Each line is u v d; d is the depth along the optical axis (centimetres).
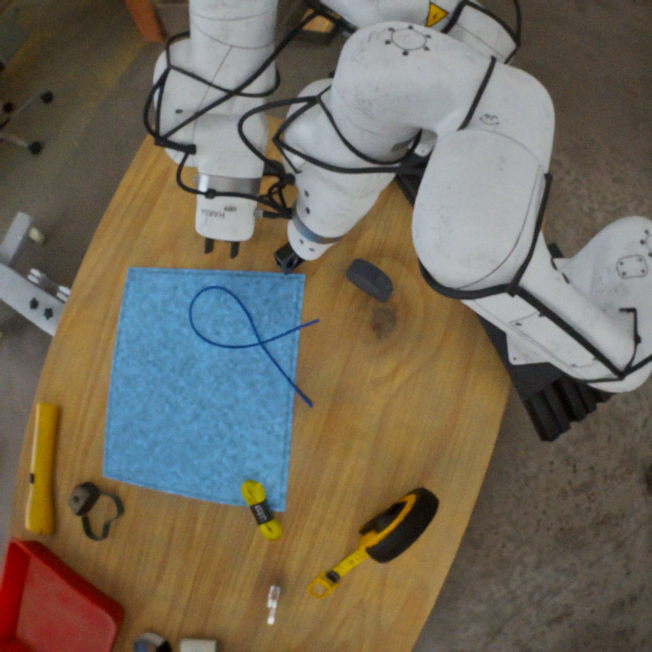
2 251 150.4
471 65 24.1
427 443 60.2
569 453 138.4
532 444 140.1
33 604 53.7
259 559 57.0
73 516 58.7
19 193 174.6
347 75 26.3
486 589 128.3
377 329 64.3
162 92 35.7
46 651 50.9
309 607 54.9
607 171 164.2
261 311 65.1
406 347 63.5
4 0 240.7
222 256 67.8
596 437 139.0
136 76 187.1
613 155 166.3
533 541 131.6
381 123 28.8
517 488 136.8
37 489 55.7
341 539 57.4
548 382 56.8
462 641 123.3
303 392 62.6
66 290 135.2
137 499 59.4
